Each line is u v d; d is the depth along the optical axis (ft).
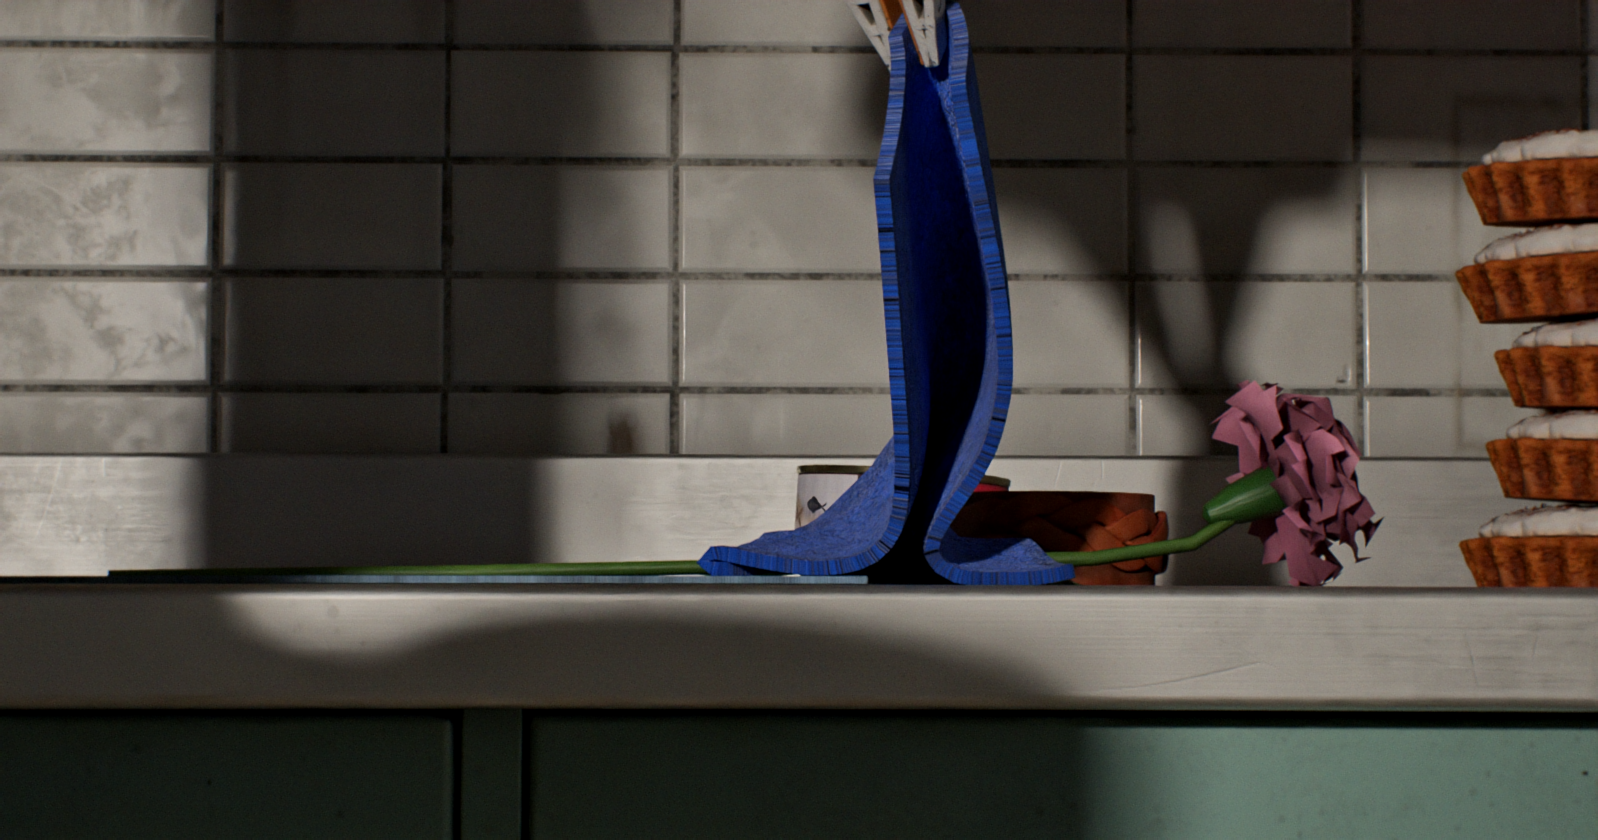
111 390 4.202
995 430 2.608
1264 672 2.500
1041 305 4.242
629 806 2.555
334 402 4.209
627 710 4.065
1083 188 4.255
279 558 4.055
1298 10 4.279
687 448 4.216
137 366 4.205
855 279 4.238
